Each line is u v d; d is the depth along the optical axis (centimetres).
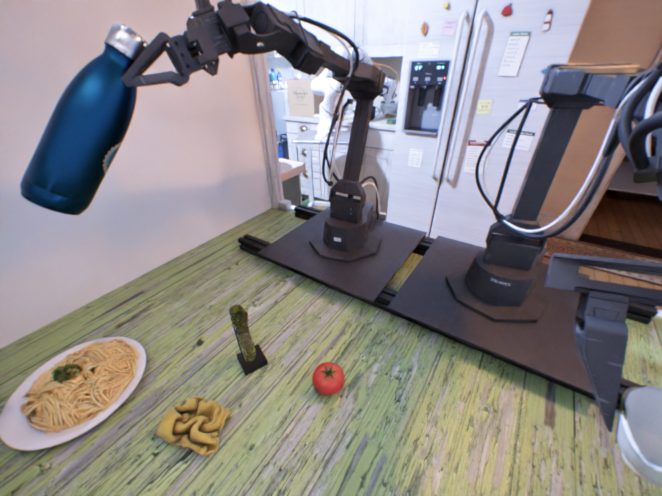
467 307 63.5
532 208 55.1
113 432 47.9
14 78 52.7
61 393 48.3
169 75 36.0
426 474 42.2
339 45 252.8
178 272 84.3
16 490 41.6
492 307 62.3
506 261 61.5
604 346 18.2
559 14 141.5
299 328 65.7
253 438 46.7
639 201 316.0
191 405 49.6
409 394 52.3
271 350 60.8
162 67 71.7
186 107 79.4
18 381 56.1
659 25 175.4
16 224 58.8
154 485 41.7
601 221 280.1
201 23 33.1
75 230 67.2
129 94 37.0
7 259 59.2
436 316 61.7
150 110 72.4
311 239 87.6
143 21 65.8
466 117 183.9
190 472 43.0
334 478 42.0
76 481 42.3
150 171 76.8
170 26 70.5
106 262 74.7
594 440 45.4
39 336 65.3
